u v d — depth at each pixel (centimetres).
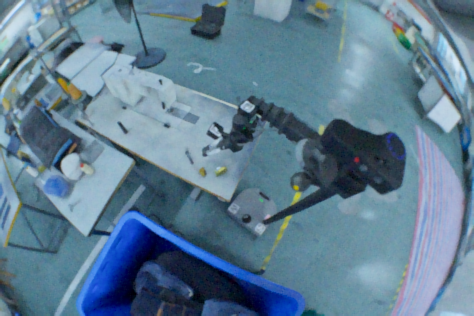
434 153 187.8
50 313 102.0
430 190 161.3
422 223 143.3
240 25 298.1
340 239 147.5
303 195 166.8
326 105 214.9
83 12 411.8
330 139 30.7
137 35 289.9
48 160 86.6
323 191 56.7
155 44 271.5
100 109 115.0
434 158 183.7
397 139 29.2
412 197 160.0
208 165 97.5
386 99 229.2
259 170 177.8
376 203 160.4
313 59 257.7
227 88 223.2
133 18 329.7
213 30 267.1
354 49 287.8
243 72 236.8
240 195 151.2
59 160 94.0
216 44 267.0
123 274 97.8
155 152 100.6
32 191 163.5
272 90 223.0
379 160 27.9
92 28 329.8
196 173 95.6
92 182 93.8
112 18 343.7
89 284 67.6
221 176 94.9
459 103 213.8
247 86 225.1
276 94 220.1
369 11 481.0
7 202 84.0
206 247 148.2
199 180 94.0
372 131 200.0
